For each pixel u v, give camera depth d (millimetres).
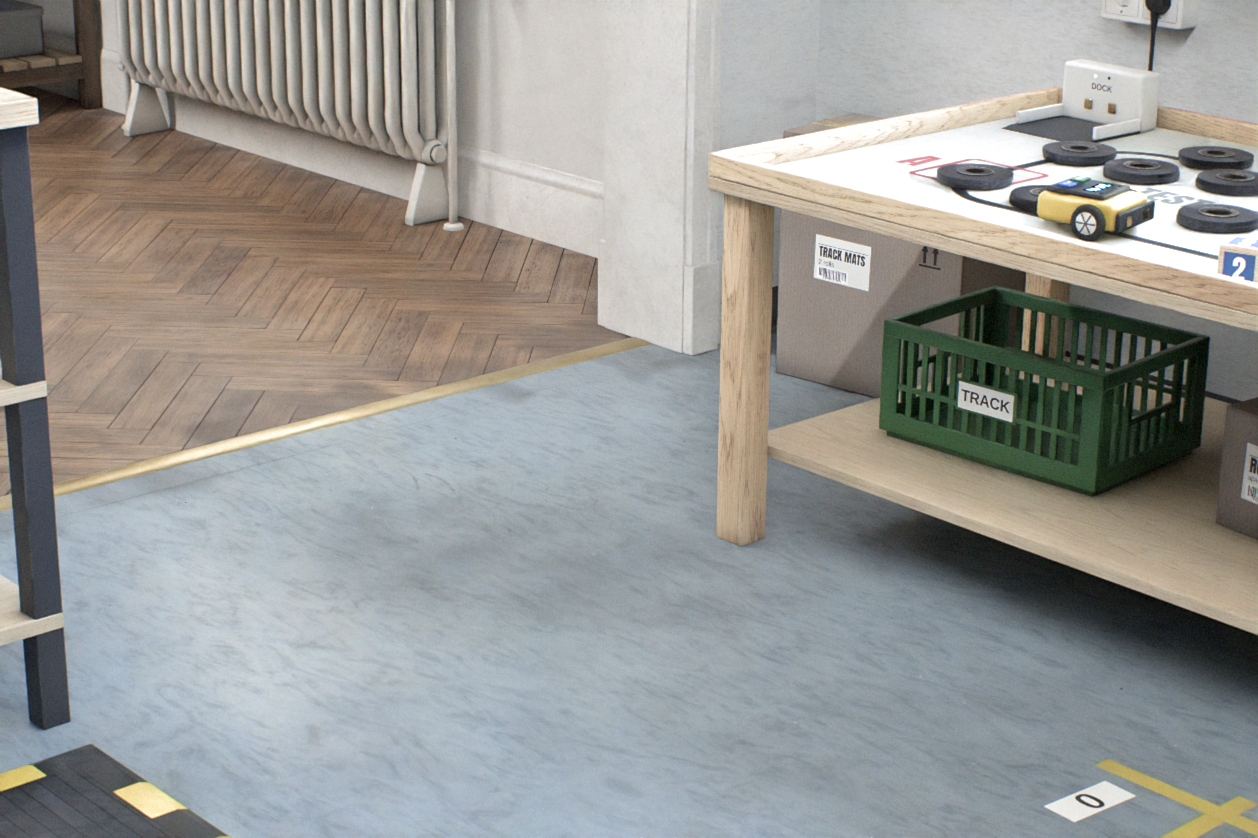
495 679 2921
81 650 2990
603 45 4660
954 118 3491
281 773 2683
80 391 3962
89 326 4313
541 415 3865
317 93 5216
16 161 2573
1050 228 2944
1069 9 3803
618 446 3727
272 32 5252
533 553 3307
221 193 5279
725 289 3247
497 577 3225
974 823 2587
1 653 2980
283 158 5567
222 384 4003
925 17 4031
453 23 4862
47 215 5080
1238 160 3246
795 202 3090
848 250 3924
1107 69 3495
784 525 3415
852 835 2560
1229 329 3702
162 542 3333
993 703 2869
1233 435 3009
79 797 2617
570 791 2649
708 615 3110
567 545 3336
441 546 3328
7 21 5987
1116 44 3749
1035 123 3517
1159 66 3697
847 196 3019
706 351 4195
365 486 3550
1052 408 3152
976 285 3832
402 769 2695
